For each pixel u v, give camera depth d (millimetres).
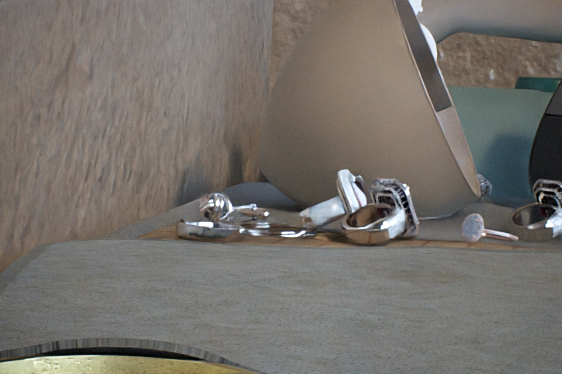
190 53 764
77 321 355
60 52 561
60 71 563
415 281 443
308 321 366
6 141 511
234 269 438
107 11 617
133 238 510
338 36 623
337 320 369
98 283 399
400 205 543
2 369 279
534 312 400
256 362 314
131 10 652
